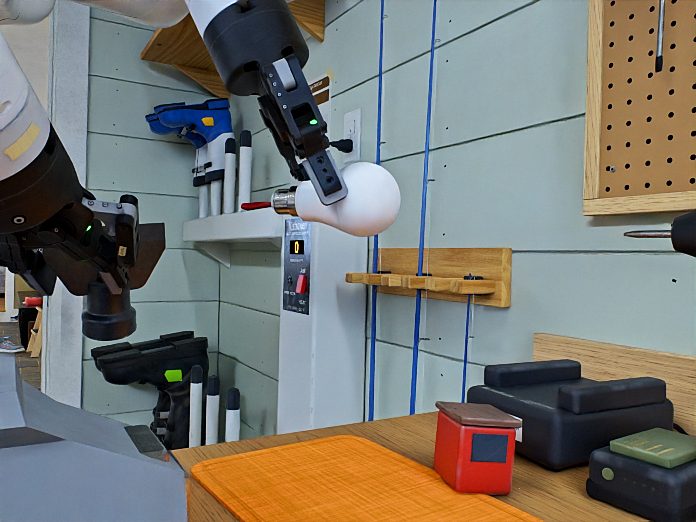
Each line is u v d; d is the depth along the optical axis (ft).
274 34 1.428
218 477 1.560
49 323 5.884
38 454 0.863
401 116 3.683
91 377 6.095
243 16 1.419
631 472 1.420
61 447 0.878
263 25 1.423
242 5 1.449
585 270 2.482
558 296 2.601
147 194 6.361
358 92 4.148
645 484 1.390
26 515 0.860
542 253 2.690
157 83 6.391
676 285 2.142
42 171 1.093
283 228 4.191
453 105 3.250
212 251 6.360
